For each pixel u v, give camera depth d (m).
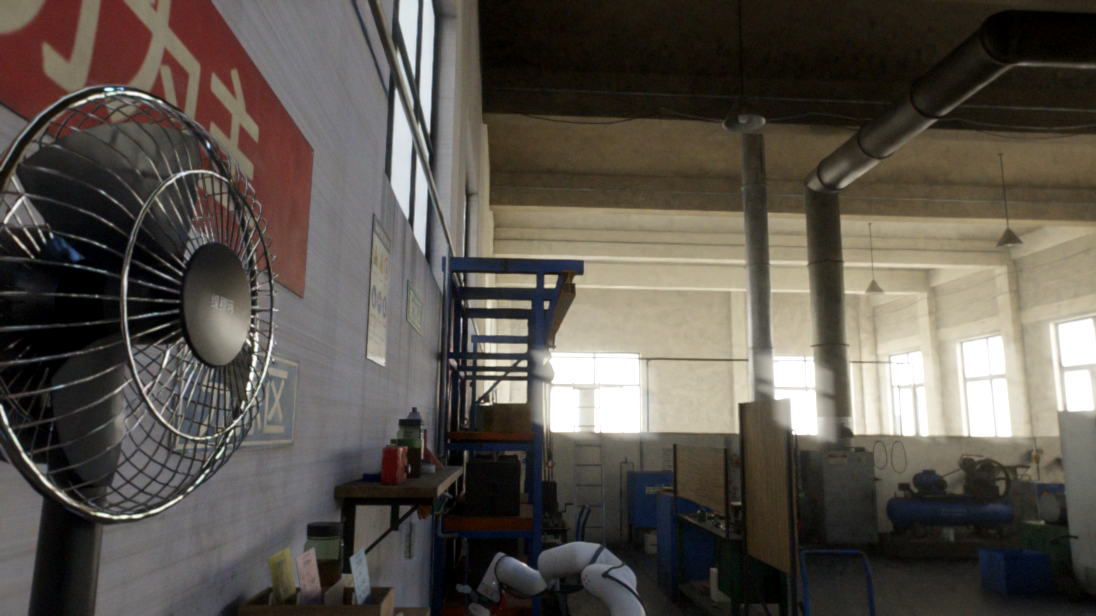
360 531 2.002
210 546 0.983
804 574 3.943
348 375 1.812
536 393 4.074
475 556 4.412
